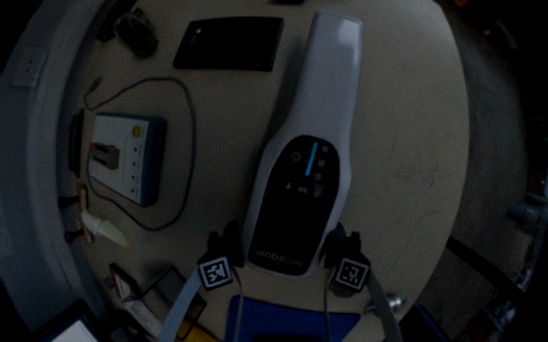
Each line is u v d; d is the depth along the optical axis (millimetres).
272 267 123
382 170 155
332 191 110
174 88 176
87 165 219
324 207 112
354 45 92
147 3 166
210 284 95
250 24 147
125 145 162
